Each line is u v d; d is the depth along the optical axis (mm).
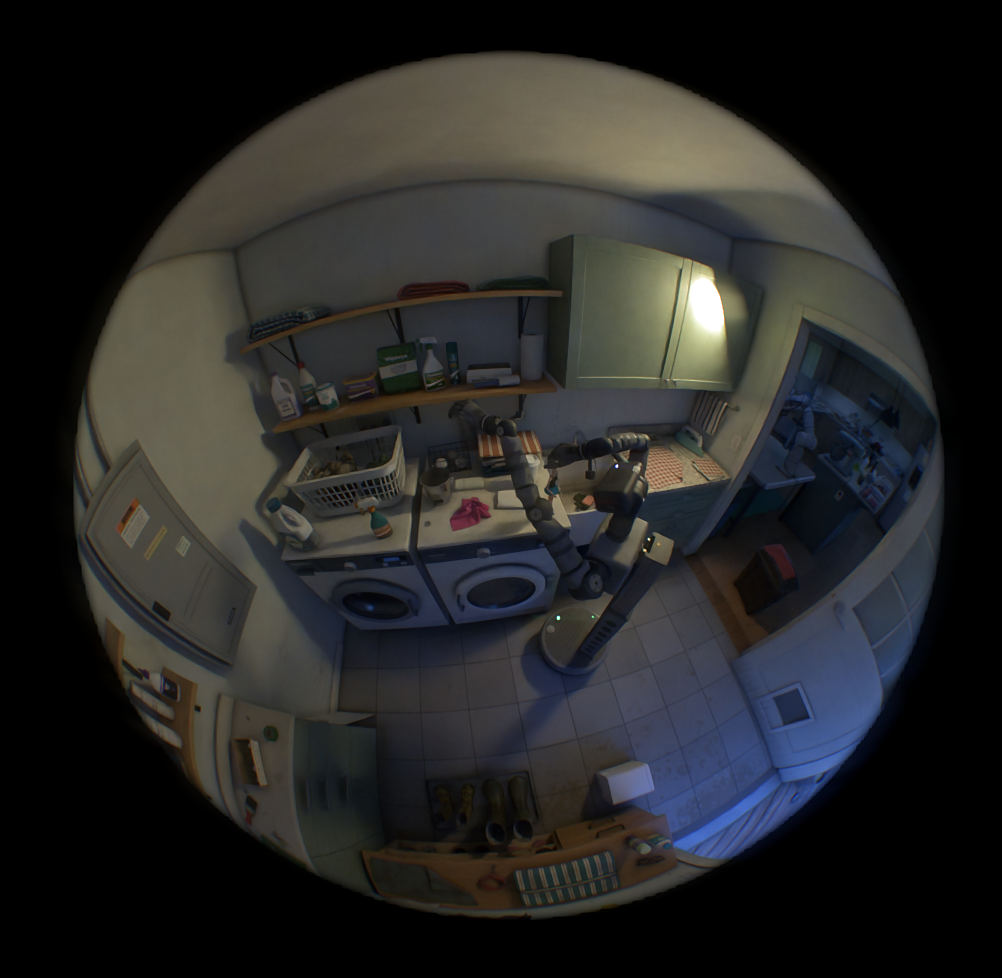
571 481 1900
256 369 1031
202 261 447
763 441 1284
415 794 877
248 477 995
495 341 1317
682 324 1058
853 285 345
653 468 1596
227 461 854
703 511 1741
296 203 523
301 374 1074
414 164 529
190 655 441
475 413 811
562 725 1222
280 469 1266
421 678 1449
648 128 252
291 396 1076
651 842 378
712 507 1718
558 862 401
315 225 724
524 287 955
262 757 411
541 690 1398
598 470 1879
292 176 326
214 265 534
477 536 1138
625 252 825
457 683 1436
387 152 403
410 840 607
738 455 1439
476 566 1261
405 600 1307
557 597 1897
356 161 400
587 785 924
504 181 774
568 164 585
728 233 885
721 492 1616
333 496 1253
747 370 1230
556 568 1403
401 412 1488
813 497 1849
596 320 1030
